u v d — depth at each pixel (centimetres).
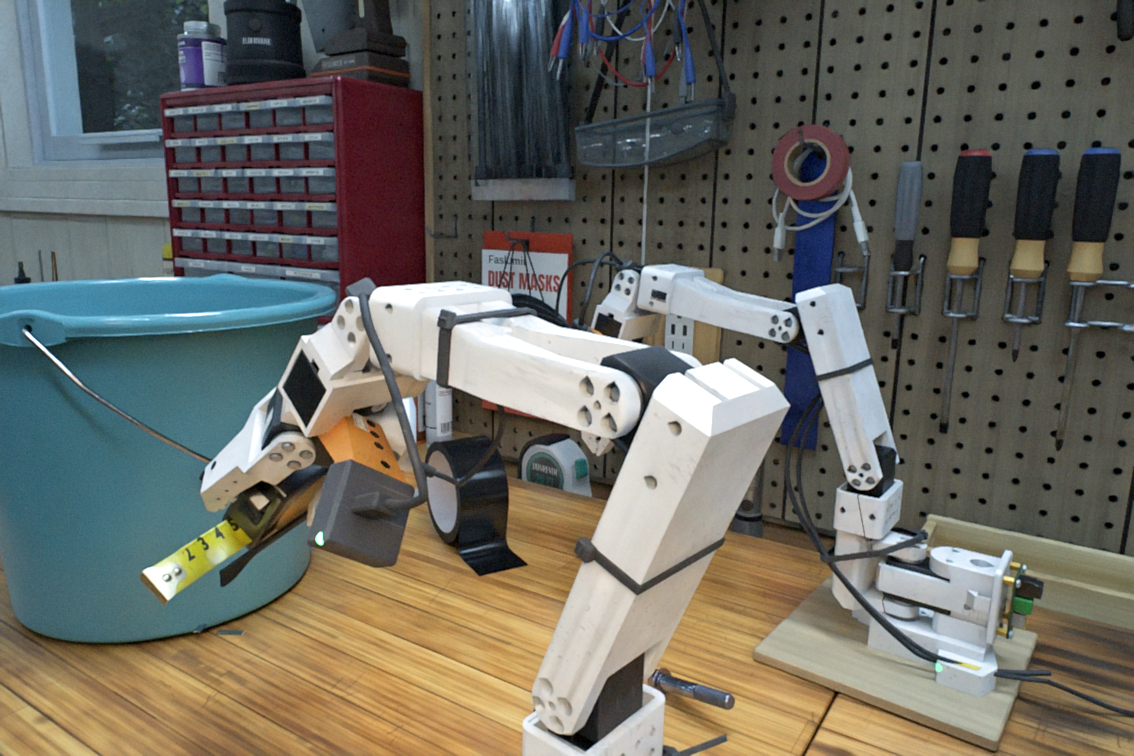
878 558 81.7
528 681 53.3
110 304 71.5
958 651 53.0
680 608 30.1
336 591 65.1
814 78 78.6
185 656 55.4
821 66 78.0
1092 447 70.6
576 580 27.1
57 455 52.2
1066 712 51.1
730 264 86.3
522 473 95.0
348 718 49.1
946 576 53.3
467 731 48.1
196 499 55.6
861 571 56.5
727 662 56.0
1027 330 72.0
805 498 85.8
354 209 99.1
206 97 108.6
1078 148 67.8
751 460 26.8
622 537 25.4
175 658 55.1
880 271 78.0
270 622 60.1
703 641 58.7
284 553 62.9
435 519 76.9
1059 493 72.6
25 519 54.2
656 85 87.7
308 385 35.2
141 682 52.3
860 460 54.7
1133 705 52.0
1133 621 62.5
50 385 50.9
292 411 36.4
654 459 24.2
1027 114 69.4
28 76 176.6
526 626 60.3
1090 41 66.2
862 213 78.1
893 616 58.5
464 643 57.8
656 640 30.0
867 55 75.6
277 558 62.2
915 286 76.5
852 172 78.0
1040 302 70.7
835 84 77.6
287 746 46.4
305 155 100.5
